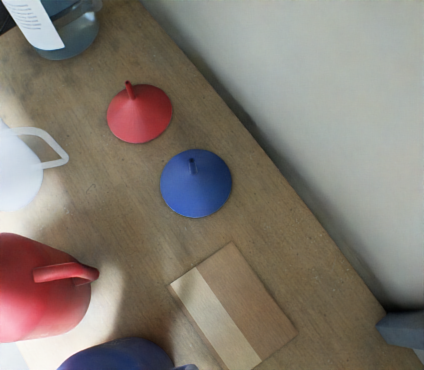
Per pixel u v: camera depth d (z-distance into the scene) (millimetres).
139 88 657
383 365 544
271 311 569
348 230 605
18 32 741
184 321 571
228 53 611
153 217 619
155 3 773
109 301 580
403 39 281
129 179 638
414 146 348
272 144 684
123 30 732
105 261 599
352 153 461
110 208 624
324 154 529
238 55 582
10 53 725
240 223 614
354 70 363
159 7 767
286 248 601
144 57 711
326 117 466
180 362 553
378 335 558
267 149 721
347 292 579
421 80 291
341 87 400
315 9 356
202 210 608
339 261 594
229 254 595
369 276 632
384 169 418
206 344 556
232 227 612
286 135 607
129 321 571
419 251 443
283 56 467
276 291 582
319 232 608
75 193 632
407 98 319
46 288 424
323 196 617
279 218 616
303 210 619
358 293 578
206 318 567
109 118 660
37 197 631
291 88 500
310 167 597
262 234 608
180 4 657
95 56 714
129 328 568
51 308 440
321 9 348
